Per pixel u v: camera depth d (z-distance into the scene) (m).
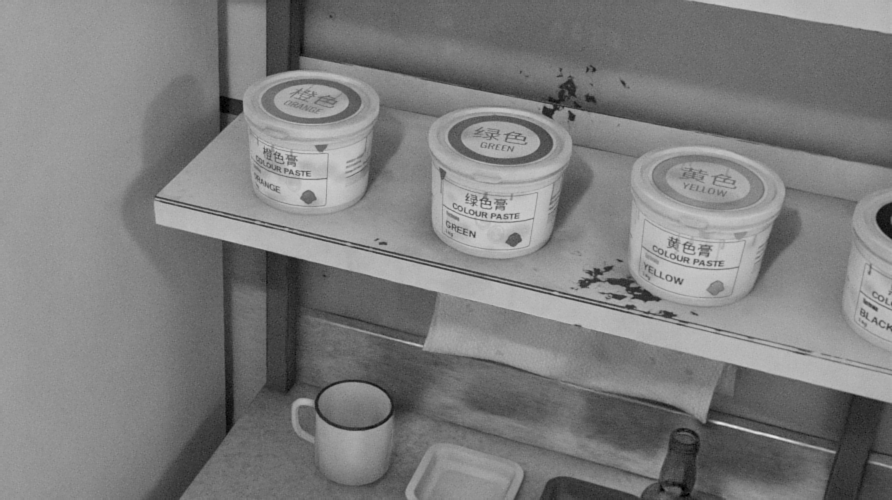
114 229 1.360
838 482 1.444
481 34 1.409
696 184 1.160
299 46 1.472
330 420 1.588
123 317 1.421
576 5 1.355
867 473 1.458
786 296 1.184
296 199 1.272
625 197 1.319
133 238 1.402
